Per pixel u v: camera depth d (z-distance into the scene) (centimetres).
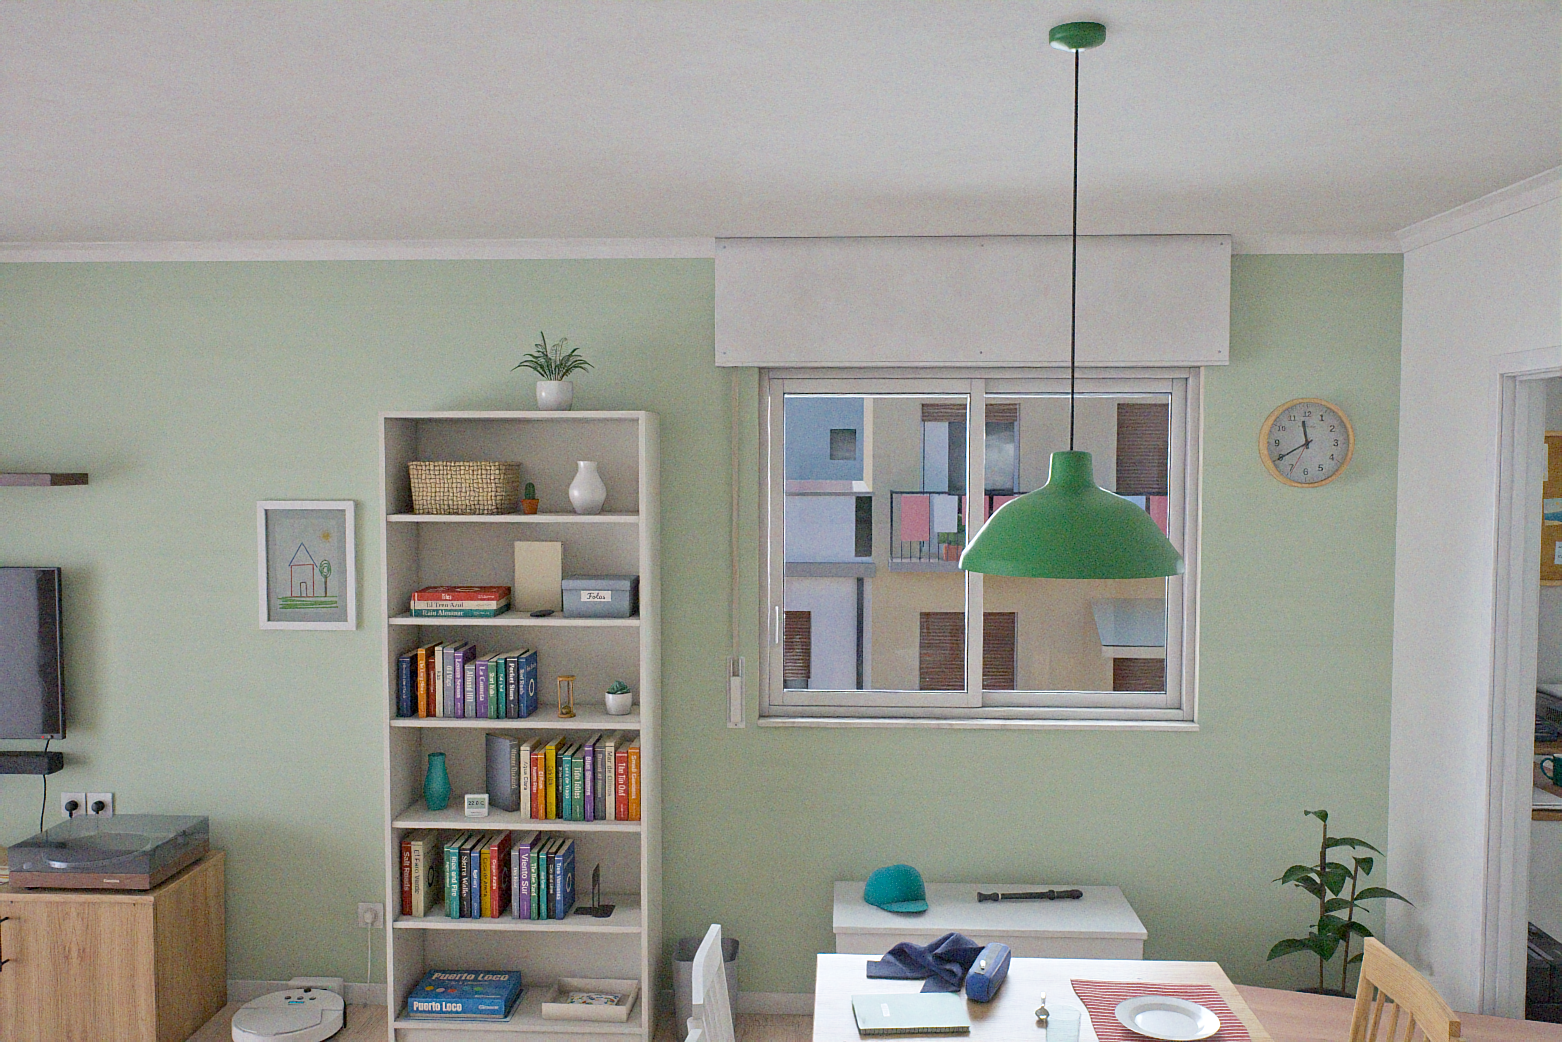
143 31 203.9
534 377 408.9
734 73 226.1
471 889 392.6
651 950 392.2
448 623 382.5
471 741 412.4
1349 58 217.2
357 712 417.9
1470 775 350.1
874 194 331.9
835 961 270.4
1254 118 256.1
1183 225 376.6
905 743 409.4
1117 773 406.5
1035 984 258.8
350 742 418.6
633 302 406.0
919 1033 236.9
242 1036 384.1
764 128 264.5
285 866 422.0
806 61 219.2
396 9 193.7
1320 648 401.1
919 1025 237.5
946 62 219.6
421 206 348.8
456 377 410.2
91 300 414.8
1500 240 335.1
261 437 414.5
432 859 400.8
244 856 422.5
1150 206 347.6
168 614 419.3
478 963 416.4
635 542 406.1
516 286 407.6
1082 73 225.9
